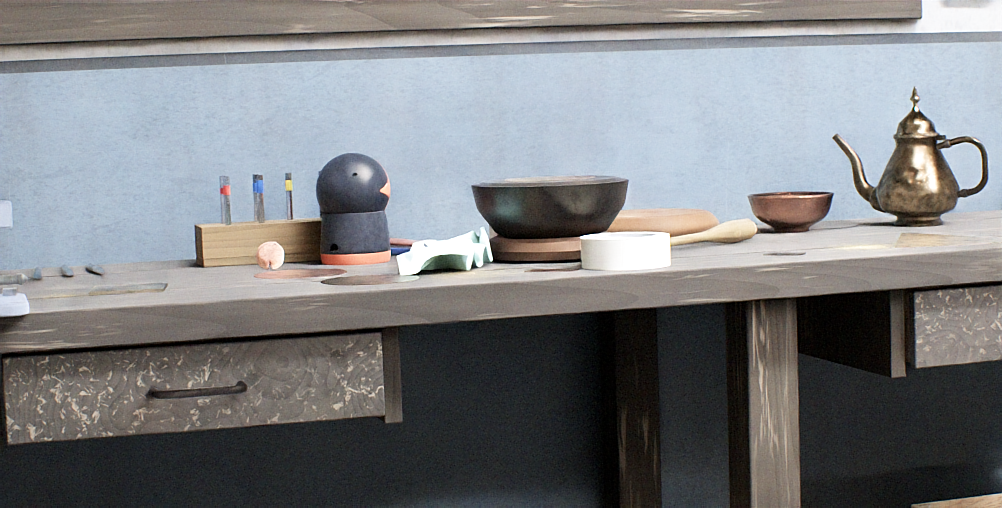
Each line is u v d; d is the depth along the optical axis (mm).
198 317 2080
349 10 2716
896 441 3007
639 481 2779
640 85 2862
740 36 2902
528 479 2844
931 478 3028
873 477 2999
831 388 2971
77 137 2643
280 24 2690
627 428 2770
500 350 2822
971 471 3048
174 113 2678
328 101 2736
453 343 2802
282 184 2724
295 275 2344
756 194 2793
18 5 2591
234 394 2105
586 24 2812
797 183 2939
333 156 2742
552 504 2856
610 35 2846
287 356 2119
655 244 2259
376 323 2134
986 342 2357
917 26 2983
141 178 2669
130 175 2665
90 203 2652
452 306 2156
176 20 2651
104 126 2652
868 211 2974
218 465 2717
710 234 2524
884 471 3004
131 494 2686
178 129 2680
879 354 2373
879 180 2977
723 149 2903
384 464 2783
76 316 2044
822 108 2944
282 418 2121
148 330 2066
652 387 2778
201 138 2689
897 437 3007
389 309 2137
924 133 2736
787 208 2695
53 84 2630
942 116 3002
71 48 2635
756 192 2921
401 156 2768
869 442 2994
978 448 3049
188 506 2708
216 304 2084
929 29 2989
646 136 2868
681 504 2912
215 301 2085
